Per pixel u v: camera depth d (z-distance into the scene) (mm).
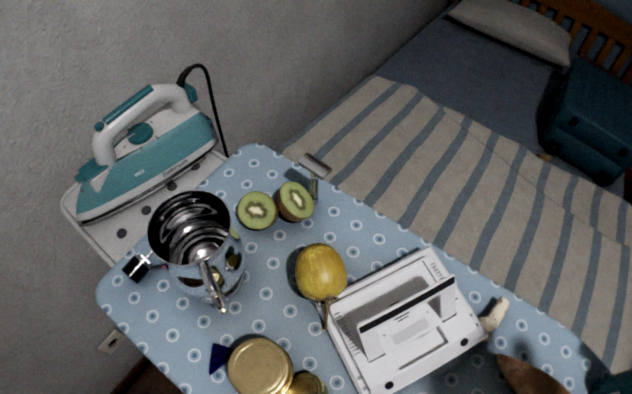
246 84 909
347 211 534
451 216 945
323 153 1054
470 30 1787
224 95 858
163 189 569
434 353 383
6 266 528
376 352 386
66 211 532
